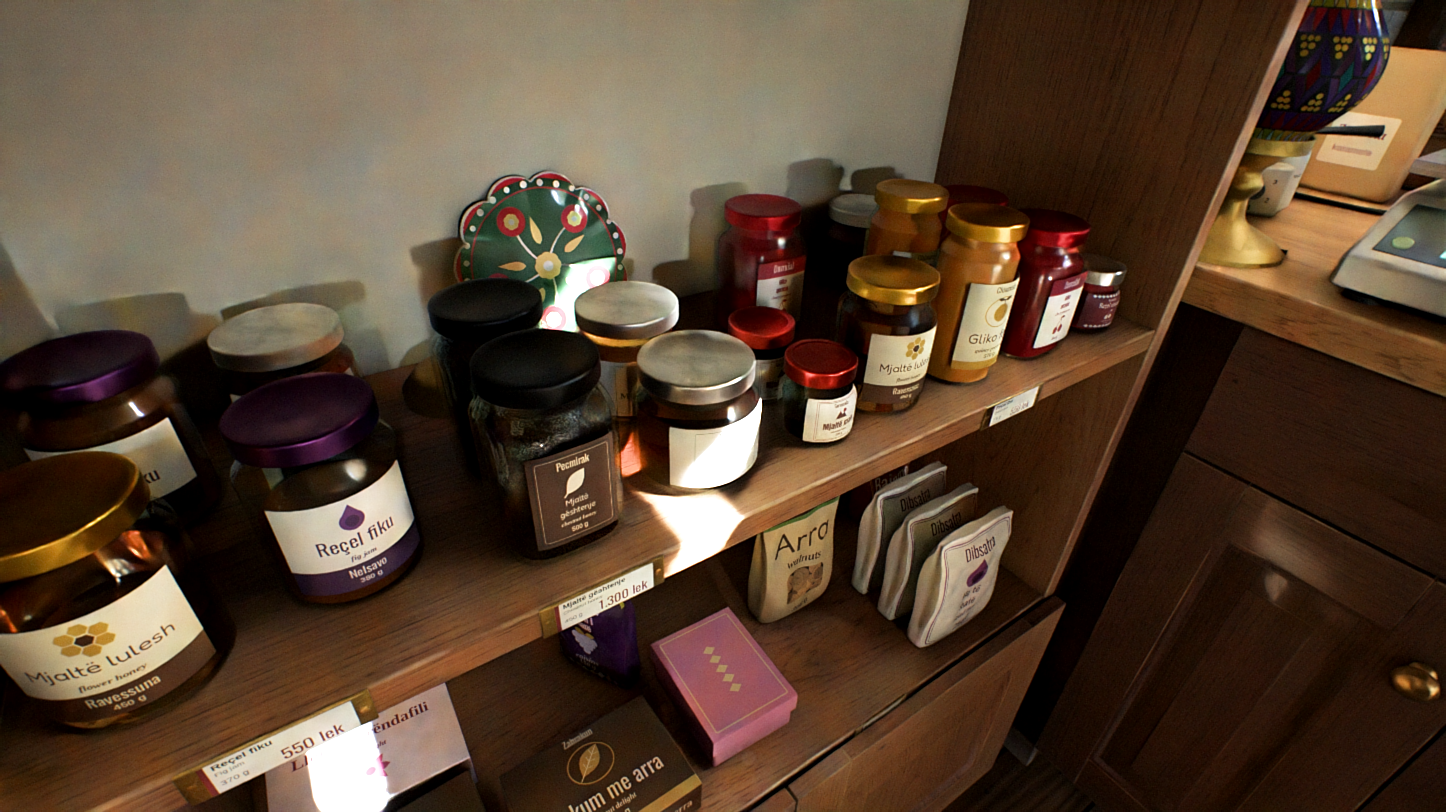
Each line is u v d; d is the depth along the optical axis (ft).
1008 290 1.724
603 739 2.166
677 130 2.002
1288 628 2.423
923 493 2.720
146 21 1.280
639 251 2.123
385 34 1.497
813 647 2.644
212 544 1.301
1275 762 2.598
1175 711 2.882
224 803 1.855
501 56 1.647
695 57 1.927
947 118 2.612
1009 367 1.972
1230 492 2.445
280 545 1.088
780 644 2.651
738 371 1.372
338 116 1.519
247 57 1.385
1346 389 2.085
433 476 1.487
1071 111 2.228
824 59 2.176
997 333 1.794
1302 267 2.259
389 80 1.541
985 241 1.653
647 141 1.965
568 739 2.162
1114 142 2.148
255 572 1.248
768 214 1.862
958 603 2.572
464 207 1.764
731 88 2.037
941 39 2.415
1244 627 2.547
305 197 1.555
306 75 1.452
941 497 2.599
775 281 1.931
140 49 1.293
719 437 1.372
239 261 1.542
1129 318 2.269
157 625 0.954
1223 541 2.527
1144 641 2.902
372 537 1.140
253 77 1.405
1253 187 2.232
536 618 1.206
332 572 1.128
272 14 1.376
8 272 1.335
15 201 1.294
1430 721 2.156
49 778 0.936
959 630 2.735
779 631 2.701
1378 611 2.185
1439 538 2.008
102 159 1.335
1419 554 2.057
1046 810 3.613
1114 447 2.498
